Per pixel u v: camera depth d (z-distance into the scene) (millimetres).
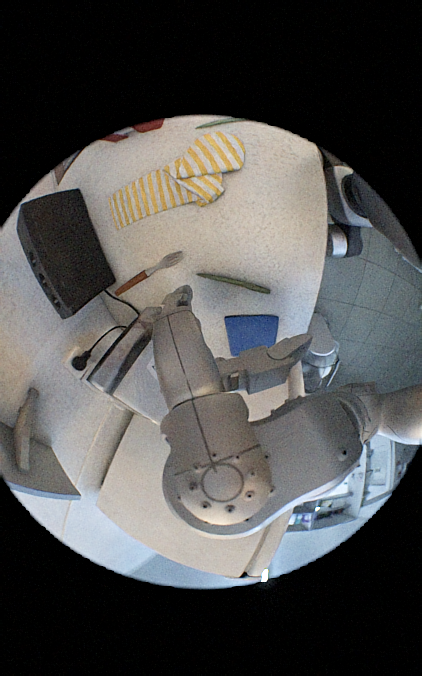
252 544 110
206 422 51
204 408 56
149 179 96
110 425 401
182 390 70
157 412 239
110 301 342
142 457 343
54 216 75
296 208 93
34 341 171
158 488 270
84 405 312
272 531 128
